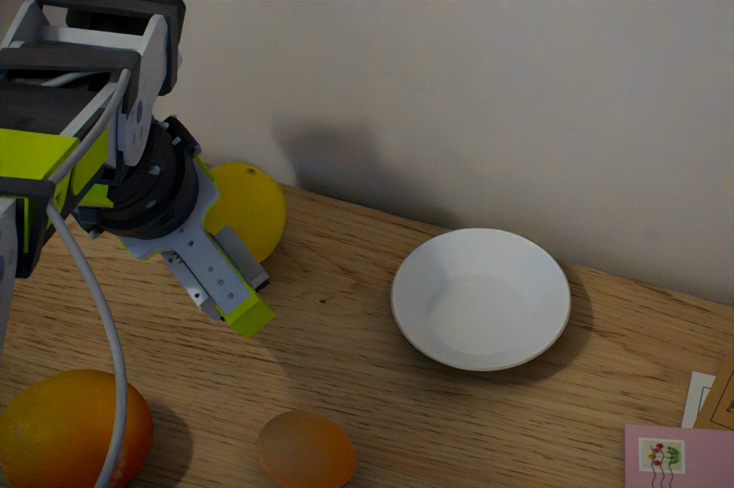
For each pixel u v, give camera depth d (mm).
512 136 1170
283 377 1144
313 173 1258
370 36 1148
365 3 1130
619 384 1146
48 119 874
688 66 1081
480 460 1108
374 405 1132
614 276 1202
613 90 1114
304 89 1202
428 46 1138
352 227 1224
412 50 1145
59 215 775
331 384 1142
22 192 773
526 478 1101
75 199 854
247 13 1169
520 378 1148
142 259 1083
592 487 1097
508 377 1148
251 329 1076
